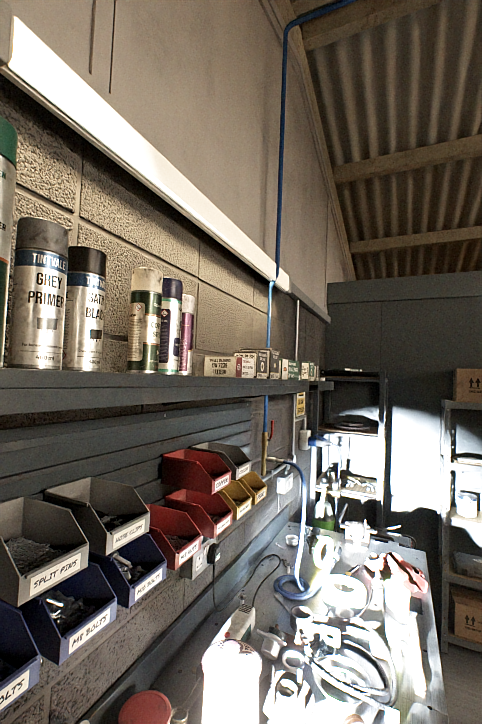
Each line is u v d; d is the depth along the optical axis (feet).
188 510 2.975
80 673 2.409
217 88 4.017
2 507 1.825
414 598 4.360
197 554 3.484
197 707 2.823
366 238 13.529
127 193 2.723
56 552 1.718
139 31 2.839
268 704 2.680
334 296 9.634
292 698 2.689
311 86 7.778
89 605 1.959
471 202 11.114
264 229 5.439
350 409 9.338
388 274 15.968
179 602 3.486
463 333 8.324
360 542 5.808
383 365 9.046
